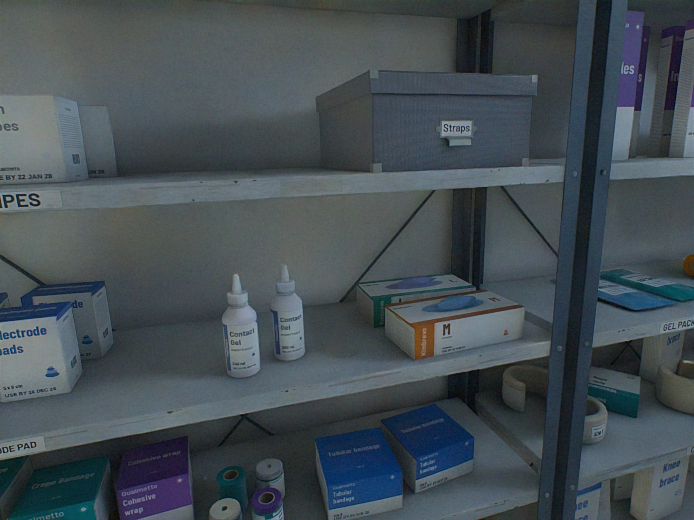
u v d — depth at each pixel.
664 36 1.030
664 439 1.071
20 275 0.909
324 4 0.920
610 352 1.466
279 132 1.005
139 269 0.975
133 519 0.822
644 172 0.834
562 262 0.815
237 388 0.710
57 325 0.685
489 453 1.038
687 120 0.982
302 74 0.994
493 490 0.926
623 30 0.751
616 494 1.323
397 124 0.689
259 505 0.805
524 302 1.068
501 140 0.754
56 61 0.853
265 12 0.945
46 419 0.639
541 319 0.970
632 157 1.066
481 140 0.741
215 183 0.609
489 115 0.737
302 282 1.095
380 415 1.198
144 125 0.921
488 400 1.256
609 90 0.768
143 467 0.859
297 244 1.071
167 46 0.904
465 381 1.238
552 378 0.867
